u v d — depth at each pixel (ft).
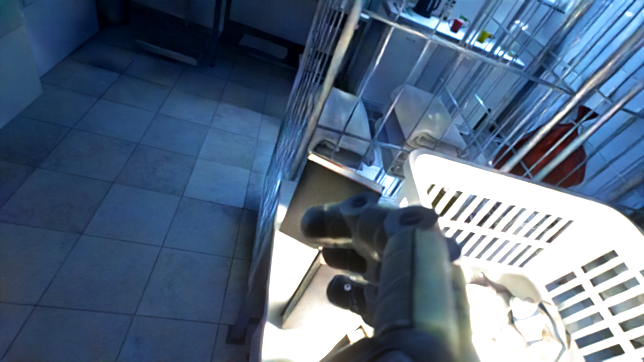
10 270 4.257
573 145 3.316
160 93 7.642
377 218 0.289
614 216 2.513
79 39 7.552
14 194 4.924
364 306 0.443
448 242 0.329
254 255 4.996
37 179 5.203
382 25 9.071
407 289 0.200
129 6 8.924
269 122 8.367
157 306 4.556
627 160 8.197
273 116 8.608
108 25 8.775
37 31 6.179
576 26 10.439
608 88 9.042
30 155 5.440
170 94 7.744
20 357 3.731
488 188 2.303
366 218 0.299
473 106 10.554
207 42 9.577
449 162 2.135
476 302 2.359
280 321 1.930
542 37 10.845
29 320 3.979
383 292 0.211
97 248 4.804
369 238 0.294
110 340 4.114
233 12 9.967
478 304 2.356
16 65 5.483
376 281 0.426
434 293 0.196
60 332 4.001
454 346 0.181
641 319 3.118
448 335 0.178
